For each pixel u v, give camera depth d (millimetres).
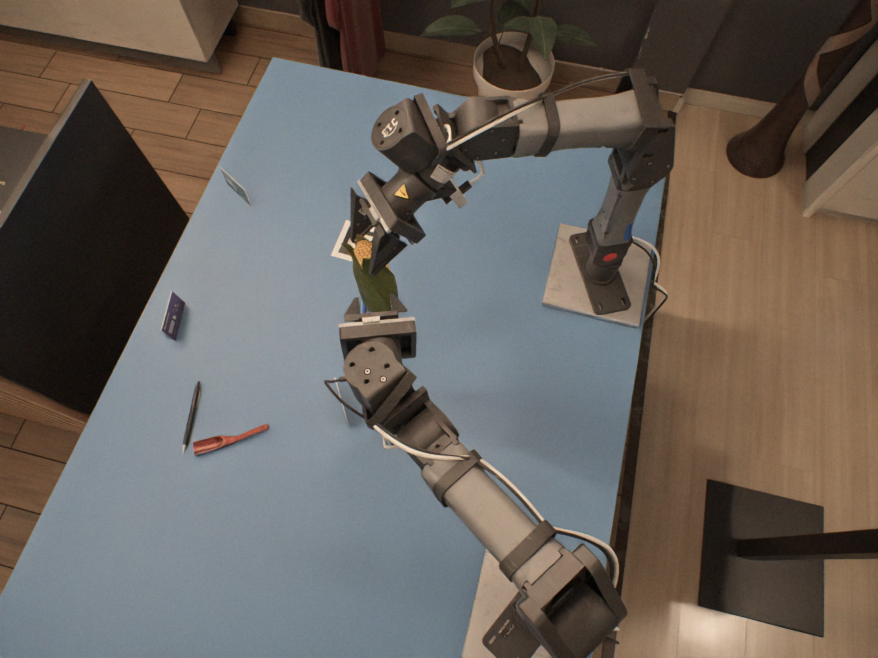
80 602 944
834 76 2072
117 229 1263
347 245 839
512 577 544
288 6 2375
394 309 743
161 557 969
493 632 904
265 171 1263
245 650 917
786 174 2193
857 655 1590
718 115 2301
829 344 1934
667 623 1623
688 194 2160
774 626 1618
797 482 1766
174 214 1463
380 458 1030
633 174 780
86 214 1160
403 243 814
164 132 2277
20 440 1822
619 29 2112
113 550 973
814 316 1973
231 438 1036
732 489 1747
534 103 686
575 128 702
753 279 2026
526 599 517
